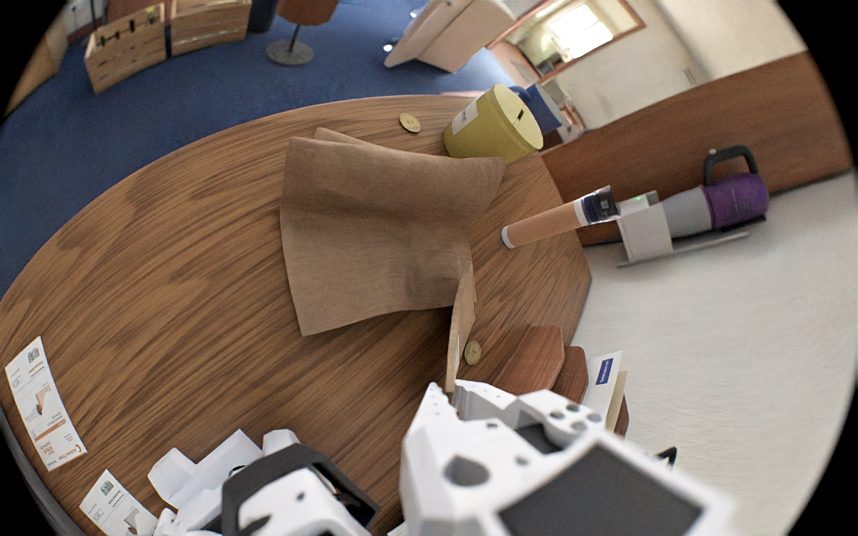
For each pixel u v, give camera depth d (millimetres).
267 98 870
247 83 808
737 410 90
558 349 221
